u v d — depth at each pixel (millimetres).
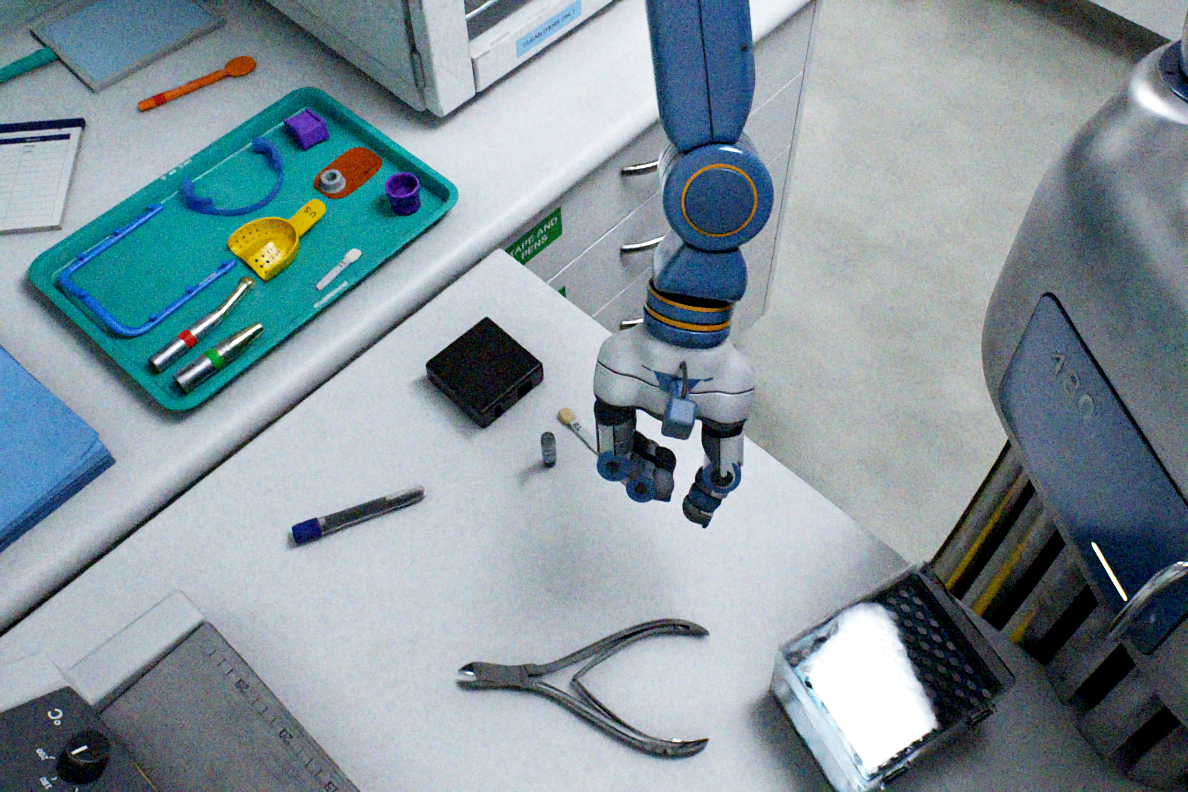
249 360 1018
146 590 908
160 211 1147
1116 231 625
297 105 1233
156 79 1270
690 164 692
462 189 1178
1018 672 881
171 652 831
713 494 792
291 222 1119
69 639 883
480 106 1254
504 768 831
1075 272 655
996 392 783
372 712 853
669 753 831
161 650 826
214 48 1304
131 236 1126
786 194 1774
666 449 815
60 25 1313
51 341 1052
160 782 776
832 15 2725
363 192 1168
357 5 1175
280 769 783
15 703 733
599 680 871
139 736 794
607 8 1362
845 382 2084
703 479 788
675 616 903
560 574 923
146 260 1108
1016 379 741
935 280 2235
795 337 2144
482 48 1203
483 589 914
